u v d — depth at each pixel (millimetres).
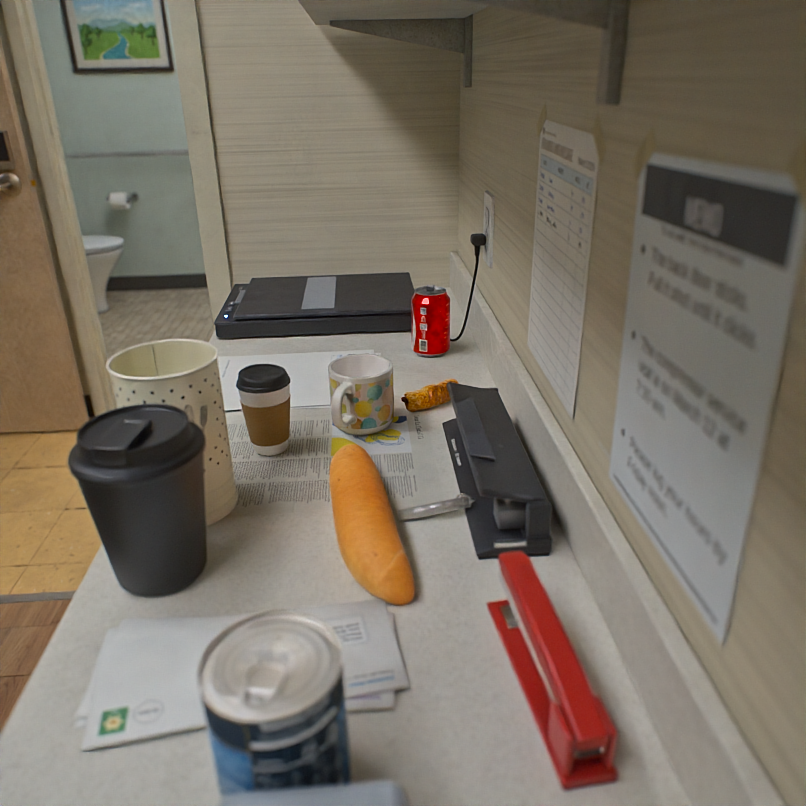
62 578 2085
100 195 4612
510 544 691
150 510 601
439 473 847
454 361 1172
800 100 341
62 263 2787
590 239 657
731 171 405
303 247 1523
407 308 1286
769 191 369
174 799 471
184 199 4657
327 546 720
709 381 443
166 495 603
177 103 4411
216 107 1395
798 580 361
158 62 4303
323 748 422
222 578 678
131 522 603
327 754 427
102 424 635
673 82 475
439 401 1009
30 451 2802
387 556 645
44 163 2627
